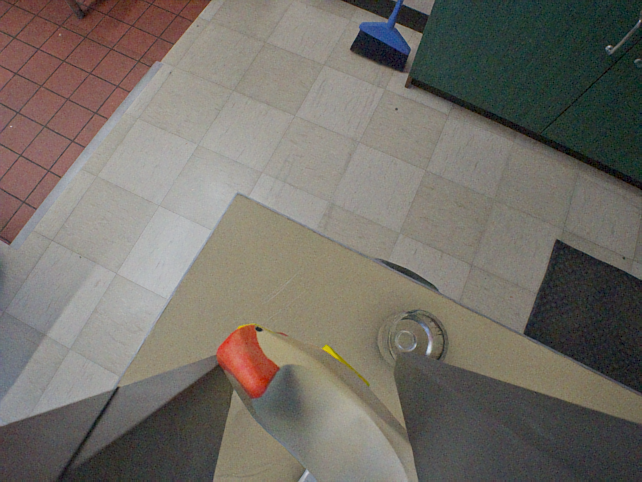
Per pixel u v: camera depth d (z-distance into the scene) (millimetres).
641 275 1389
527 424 51
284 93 1585
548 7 1025
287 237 438
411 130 1548
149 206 1417
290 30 1689
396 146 1524
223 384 104
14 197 1413
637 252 1417
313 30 1693
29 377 1223
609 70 1095
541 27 1085
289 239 437
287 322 409
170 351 396
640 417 388
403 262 1379
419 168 1497
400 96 1597
